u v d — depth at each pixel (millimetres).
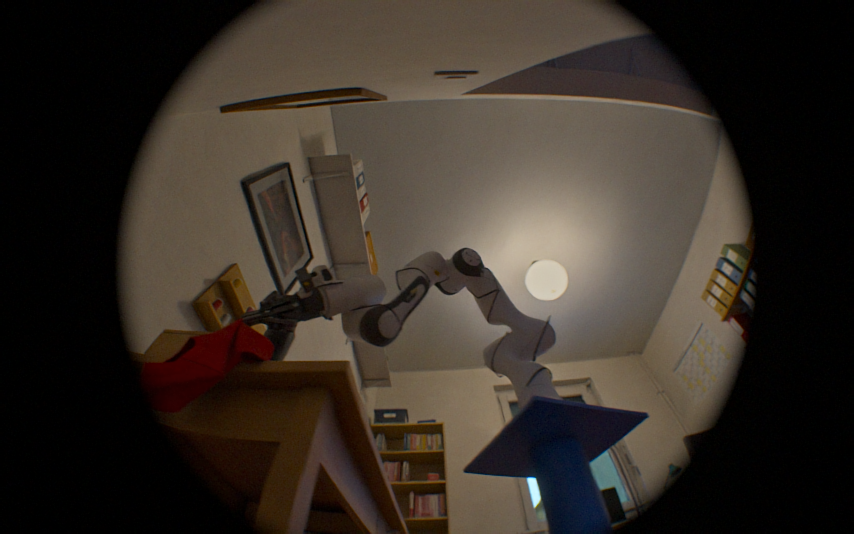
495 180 2462
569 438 593
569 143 2311
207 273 864
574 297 3152
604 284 3075
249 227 1109
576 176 2457
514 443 603
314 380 472
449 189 2491
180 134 726
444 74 535
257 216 1134
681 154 2345
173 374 357
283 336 651
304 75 448
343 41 258
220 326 839
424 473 2552
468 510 2259
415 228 2669
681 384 2928
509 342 896
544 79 1482
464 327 3328
